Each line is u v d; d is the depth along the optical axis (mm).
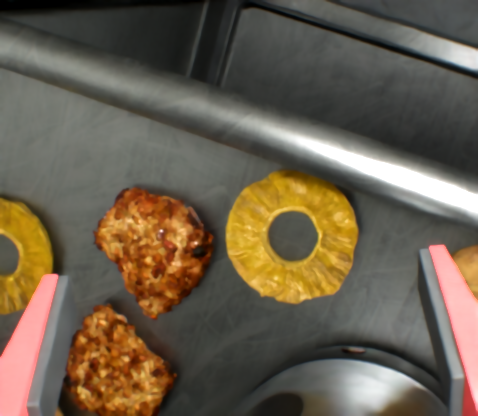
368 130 1171
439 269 155
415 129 1153
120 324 588
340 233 537
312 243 549
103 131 574
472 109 1127
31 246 600
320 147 421
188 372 593
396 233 533
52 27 902
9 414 135
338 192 530
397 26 1143
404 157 416
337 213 535
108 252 574
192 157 560
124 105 447
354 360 534
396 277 539
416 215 527
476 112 1126
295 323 564
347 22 1161
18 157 595
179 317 586
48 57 451
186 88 437
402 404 497
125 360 585
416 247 531
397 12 1323
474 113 1127
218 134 434
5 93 588
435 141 1149
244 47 1195
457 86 1126
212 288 575
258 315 570
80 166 584
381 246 537
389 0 1323
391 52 1141
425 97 1140
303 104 1188
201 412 596
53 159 588
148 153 568
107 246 572
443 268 155
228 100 433
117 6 1032
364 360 533
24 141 592
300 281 552
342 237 537
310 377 519
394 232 533
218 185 559
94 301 602
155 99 438
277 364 573
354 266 545
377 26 1151
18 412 135
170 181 568
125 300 595
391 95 1152
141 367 583
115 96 445
